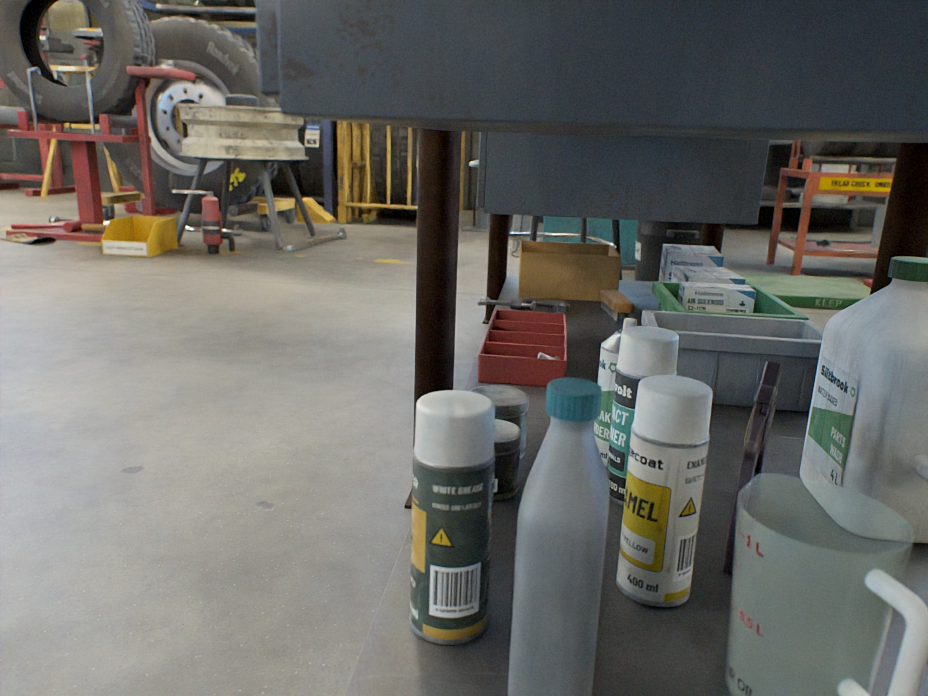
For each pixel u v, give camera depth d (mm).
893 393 767
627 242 3376
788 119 397
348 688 570
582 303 1949
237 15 5179
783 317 1316
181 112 3512
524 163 1658
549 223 3396
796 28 385
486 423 582
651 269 2394
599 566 516
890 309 798
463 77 411
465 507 588
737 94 397
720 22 389
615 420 858
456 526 591
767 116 398
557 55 402
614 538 797
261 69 440
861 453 799
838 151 3223
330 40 414
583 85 404
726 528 827
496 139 1652
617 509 860
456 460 577
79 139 3604
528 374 1272
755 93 395
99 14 3474
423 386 1113
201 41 4078
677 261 1959
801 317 1315
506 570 731
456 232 1063
